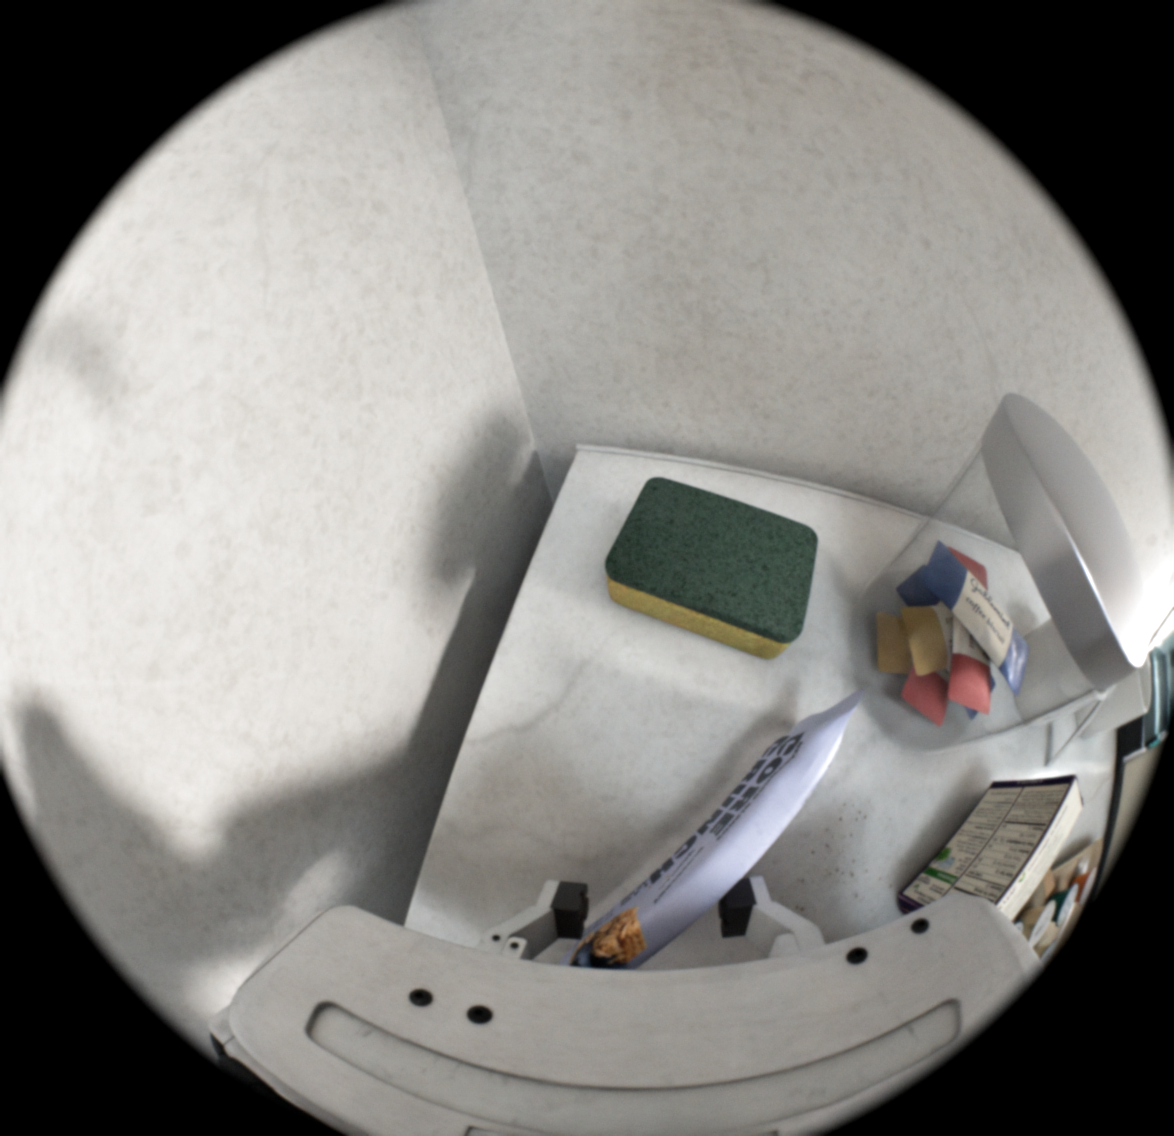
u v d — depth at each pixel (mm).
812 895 110
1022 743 104
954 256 63
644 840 140
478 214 131
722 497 183
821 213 87
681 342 179
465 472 205
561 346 203
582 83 57
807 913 105
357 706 150
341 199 68
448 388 170
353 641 144
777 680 166
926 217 56
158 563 58
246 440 80
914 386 137
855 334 133
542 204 124
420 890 134
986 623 101
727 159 81
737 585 159
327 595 127
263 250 55
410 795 196
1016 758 102
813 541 164
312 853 115
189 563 69
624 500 230
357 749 151
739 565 163
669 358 191
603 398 231
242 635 90
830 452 204
